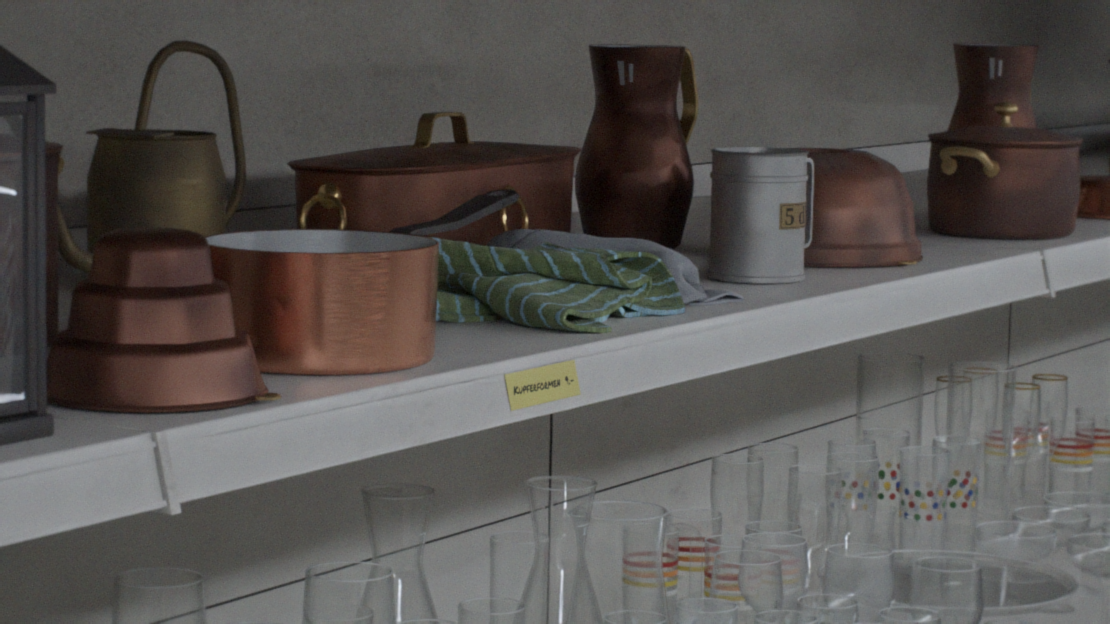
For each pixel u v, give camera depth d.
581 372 1.857
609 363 1.890
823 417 3.512
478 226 2.237
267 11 2.521
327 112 2.615
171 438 1.484
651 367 1.938
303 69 2.576
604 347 1.884
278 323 1.686
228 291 1.585
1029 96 2.900
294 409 1.583
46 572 2.243
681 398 3.174
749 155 2.241
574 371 1.848
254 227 2.447
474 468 2.798
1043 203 2.686
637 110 2.490
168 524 2.376
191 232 1.592
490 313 1.989
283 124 2.556
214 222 2.076
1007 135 2.693
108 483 1.438
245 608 2.482
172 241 1.561
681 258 2.137
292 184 2.576
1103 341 4.410
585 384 1.859
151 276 1.555
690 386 3.191
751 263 2.253
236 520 2.460
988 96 2.872
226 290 1.580
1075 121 4.359
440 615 2.766
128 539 2.331
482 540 2.823
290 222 2.493
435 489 2.739
